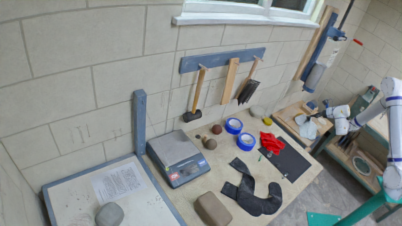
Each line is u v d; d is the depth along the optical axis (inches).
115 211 30.90
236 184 43.46
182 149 43.87
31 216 25.50
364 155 93.44
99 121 33.63
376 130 73.09
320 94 114.63
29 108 24.03
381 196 51.01
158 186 39.45
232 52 42.53
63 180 35.05
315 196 84.88
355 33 89.66
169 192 38.99
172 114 44.67
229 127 53.64
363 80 93.49
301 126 77.84
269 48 51.25
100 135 35.63
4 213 16.86
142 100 34.34
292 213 76.83
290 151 54.06
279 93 73.63
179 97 42.63
